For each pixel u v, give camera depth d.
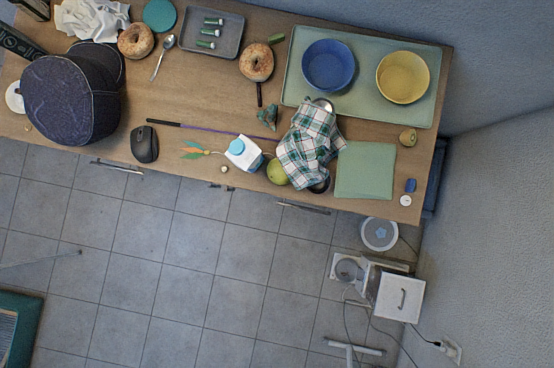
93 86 0.606
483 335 1.015
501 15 0.601
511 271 0.956
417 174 0.725
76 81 0.584
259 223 1.569
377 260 1.477
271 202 1.572
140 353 1.550
